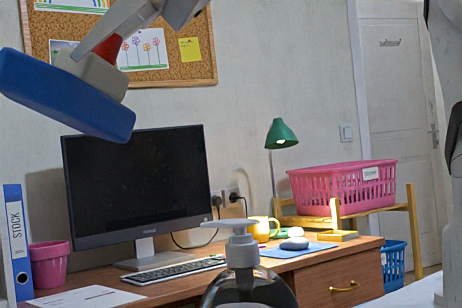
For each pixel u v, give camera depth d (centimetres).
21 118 208.2
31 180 209.2
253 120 264.1
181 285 174.7
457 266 65.8
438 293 71.4
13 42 207.7
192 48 246.5
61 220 214.5
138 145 213.9
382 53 481.2
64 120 35.0
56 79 31.2
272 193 268.4
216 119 253.2
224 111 255.7
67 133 217.1
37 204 210.0
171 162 221.5
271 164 246.3
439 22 67.8
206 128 250.3
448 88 65.7
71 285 191.1
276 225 246.4
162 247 236.6
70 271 215.6
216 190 247.5
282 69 274.5
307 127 281.5
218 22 255.8
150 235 215.2
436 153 503.8
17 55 30.1
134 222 211.5
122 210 209.1
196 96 248.2
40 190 210.8
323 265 200.9
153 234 215.9
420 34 499.4
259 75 267.0
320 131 286.0
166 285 176.8
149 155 216.3
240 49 261.7
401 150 487.0
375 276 214.6
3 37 205.9
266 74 269.2
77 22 219.6
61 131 215.9
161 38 238.6
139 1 33.1
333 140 290.5
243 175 259.9
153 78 236.0
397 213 483.7
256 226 229.6
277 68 272.9
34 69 30.6
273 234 232.9
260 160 265.4
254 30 266.4
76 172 199.9
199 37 248.7
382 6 482.2
